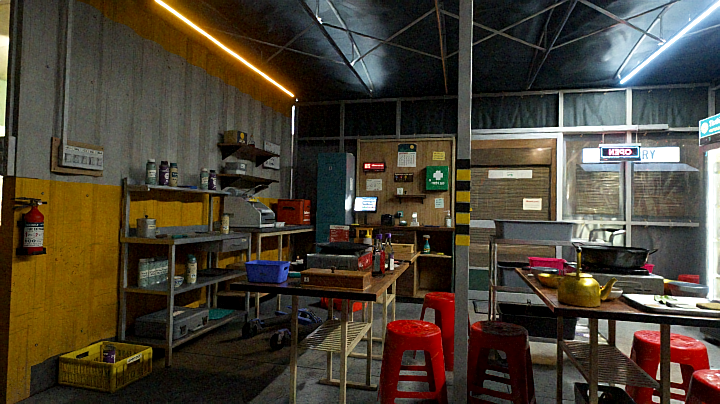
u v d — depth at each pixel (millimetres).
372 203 5097
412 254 3063
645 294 1599
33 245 2098
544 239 2738
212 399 2193
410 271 4567
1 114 4725
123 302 2733
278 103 5173
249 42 4341
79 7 2473
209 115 3781
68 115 2426
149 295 3035
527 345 2007
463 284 1784
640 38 3941
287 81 5233
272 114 4961
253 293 3798
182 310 3036
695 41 3810
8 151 2067
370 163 5223
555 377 2592
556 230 2716
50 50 2278
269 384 2396
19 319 2121
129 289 2719
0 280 2098
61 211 2392
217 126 3848
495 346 1974
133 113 2896
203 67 3625
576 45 3980
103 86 2659
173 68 3282
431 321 3866
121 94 2763
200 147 3600
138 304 2963
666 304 1445
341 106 5402
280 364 2710
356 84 5137
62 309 2407
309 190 5559
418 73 4687
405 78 4761
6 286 2087
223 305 3991
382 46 4123
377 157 5238
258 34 4104
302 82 5209
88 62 2511
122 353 2562
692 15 3467
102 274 2673
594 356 1574
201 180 3402
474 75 4665
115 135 2735
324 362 2762
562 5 3438
